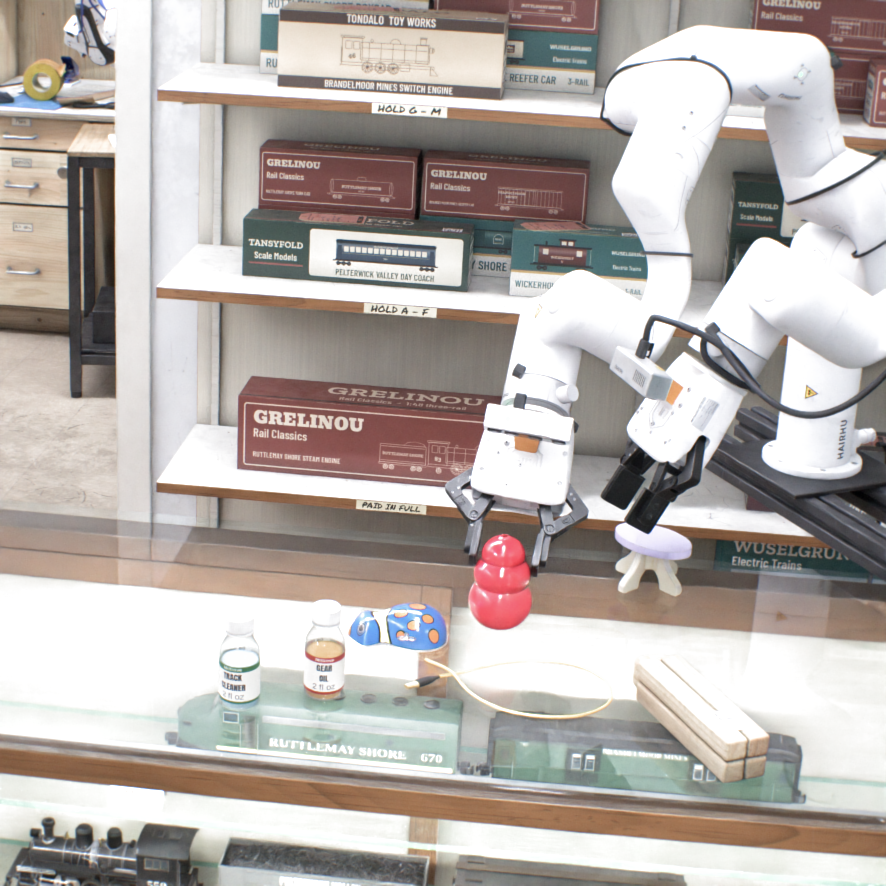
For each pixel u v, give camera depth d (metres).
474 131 3.458
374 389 3.497
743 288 1.755
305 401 3.414
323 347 3.636
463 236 3.292
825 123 2.053
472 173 3.379
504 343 3.594
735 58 1.982
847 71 3.241
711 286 3.456
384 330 3.611
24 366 5.652
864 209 2.035
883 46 3.219
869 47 3.223
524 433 1.858
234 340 3.651
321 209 3.432
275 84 3.243
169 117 3.524
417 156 3.386
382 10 3.198
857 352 1.712
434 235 3.297
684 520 3.340
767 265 1.722
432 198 3.403
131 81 3.490
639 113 1.959
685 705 1.667
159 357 3.695
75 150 5.149
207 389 3.692
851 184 2.036
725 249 3.452
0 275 5.885
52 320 5.999
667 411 1.786
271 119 3.491
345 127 3.481
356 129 3.480
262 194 3.434
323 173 3.408
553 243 3.279
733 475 2.315
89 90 6.056
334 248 3.326
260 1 3.416
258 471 3.471
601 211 3.484
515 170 3.368
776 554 3.418
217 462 3.506
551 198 3.379
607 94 1.989
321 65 3.199
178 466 3.475
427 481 3.439
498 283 3.398
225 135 3.511
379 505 3.361
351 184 3.410
